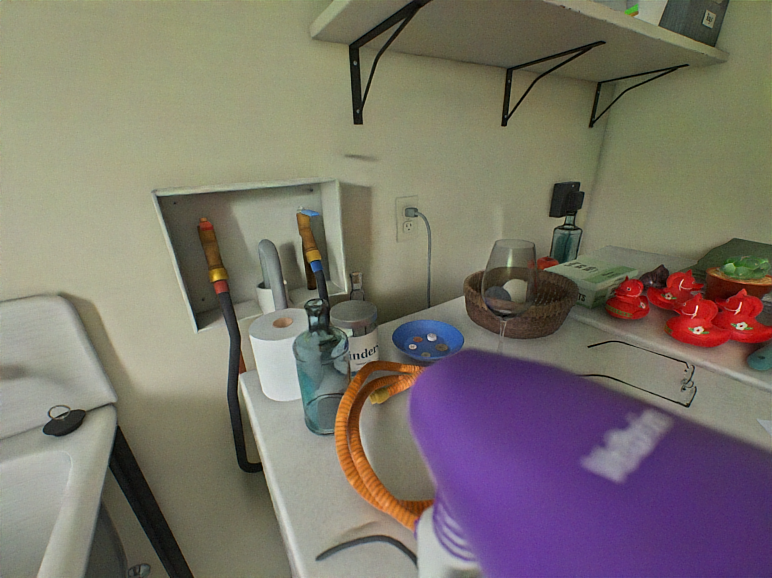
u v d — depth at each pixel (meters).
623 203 1.184
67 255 0.488
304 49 0.571
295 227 0.658
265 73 0.551
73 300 0.508
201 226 0.490
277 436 0.434
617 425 0.106
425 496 0.348
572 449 0.099
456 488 0.114
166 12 0.462
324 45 0.586
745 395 0.465
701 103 0.954
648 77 1.041
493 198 0.964
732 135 0.917
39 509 0.495
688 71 0.961
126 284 0.539
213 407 0.693
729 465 0.091
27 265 0.468
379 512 0.335
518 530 0.089
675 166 1.037
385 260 0.819
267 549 0.920
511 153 0.944
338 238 0.638
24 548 0.500
